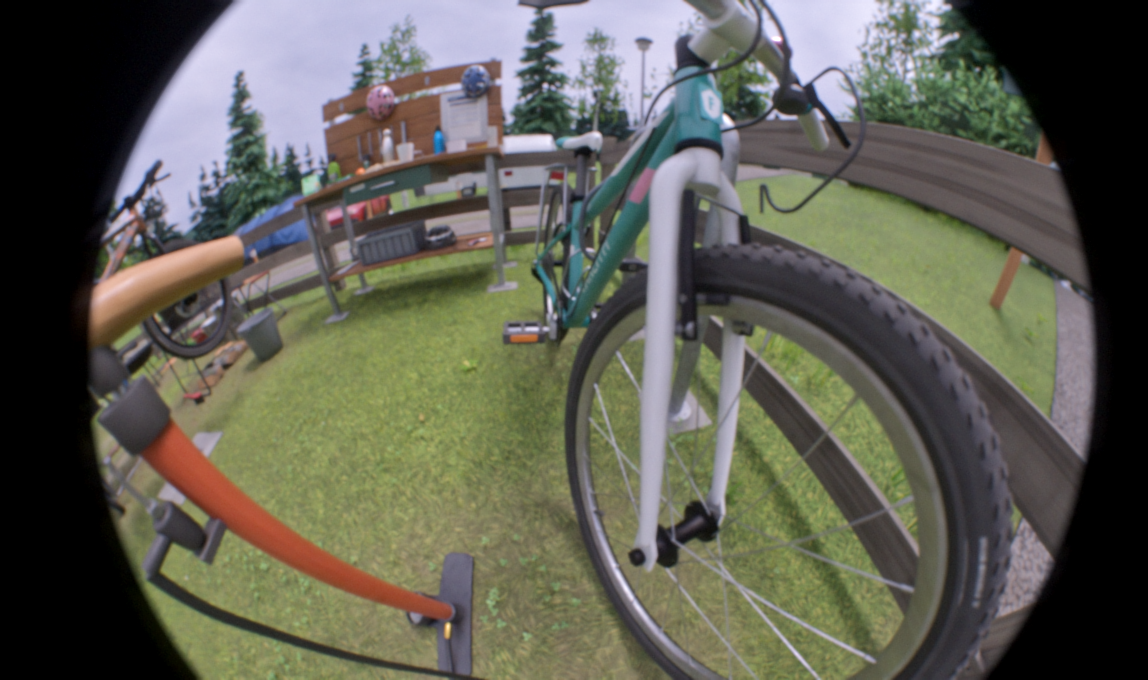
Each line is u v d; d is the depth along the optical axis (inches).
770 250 6.13
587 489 18.83
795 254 5.58
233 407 25.04
